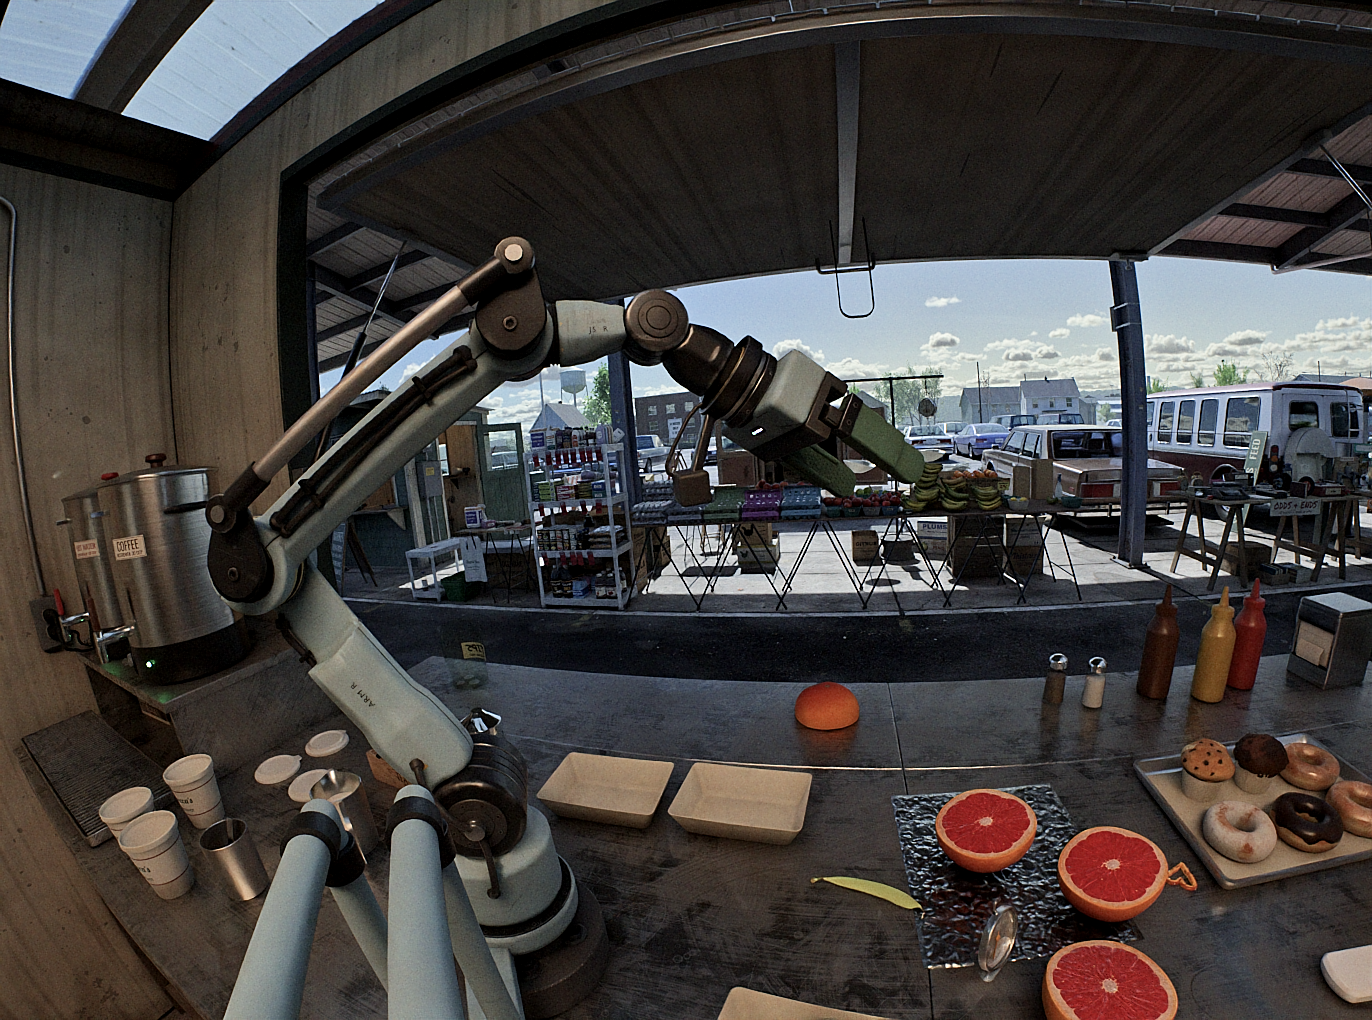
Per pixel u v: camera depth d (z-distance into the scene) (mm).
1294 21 314
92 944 649
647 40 3570
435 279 7656
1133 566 3934
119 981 674
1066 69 557
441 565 7134
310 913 114
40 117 551
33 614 688
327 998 329
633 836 594
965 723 746
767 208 1185
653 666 3299
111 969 668
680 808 609
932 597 4019
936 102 716
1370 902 210
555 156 891
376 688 330
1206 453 5330
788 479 9445
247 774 689
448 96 683
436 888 129
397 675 349
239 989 75
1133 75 521
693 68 665
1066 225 1132
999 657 2790
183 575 672
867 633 3465
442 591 5253
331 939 401
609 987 378
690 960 405
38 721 678
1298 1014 171
